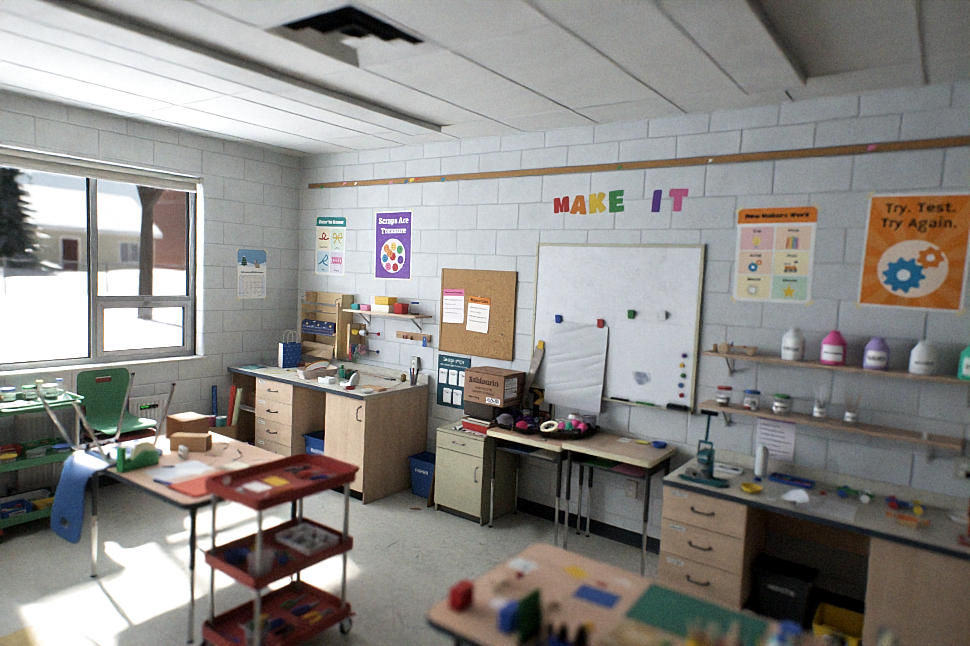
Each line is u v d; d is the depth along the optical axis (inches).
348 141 212.76
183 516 178.77
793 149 144.89
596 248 174.18
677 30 101.13
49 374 185.18
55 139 181.77
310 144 221.58
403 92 150.29
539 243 184.61
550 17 102.90
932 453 132.20
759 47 107.49
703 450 140.63
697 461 152.99
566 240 180.21
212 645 117.04
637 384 168.65
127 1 106.03
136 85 157.38
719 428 157.13
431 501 192.64
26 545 158.63
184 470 132.35
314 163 243.07
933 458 132.34
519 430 174.48
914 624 115.69
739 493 133.68
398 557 158.67
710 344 157.60
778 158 146.76
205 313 221.47
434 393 211.83
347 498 122.37
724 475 145.50
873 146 136.03
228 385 230.90
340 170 234.68
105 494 193.16
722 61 114.78
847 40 108.26
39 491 178.29
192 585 119.92
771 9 97.05
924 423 132.96
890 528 119.00
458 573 151.73
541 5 98.54
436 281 209.37
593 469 177.92
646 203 165.93
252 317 236.48
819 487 140.57
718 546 135.20
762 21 97.69
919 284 132.41
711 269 156.77
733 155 152.54
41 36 126.07
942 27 102.14
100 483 198.73
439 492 187.64
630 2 96.22
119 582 142.13
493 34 111.23
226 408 231.05
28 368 185.39
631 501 171.59
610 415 174.21
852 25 102.11
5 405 163.14
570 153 178.45
